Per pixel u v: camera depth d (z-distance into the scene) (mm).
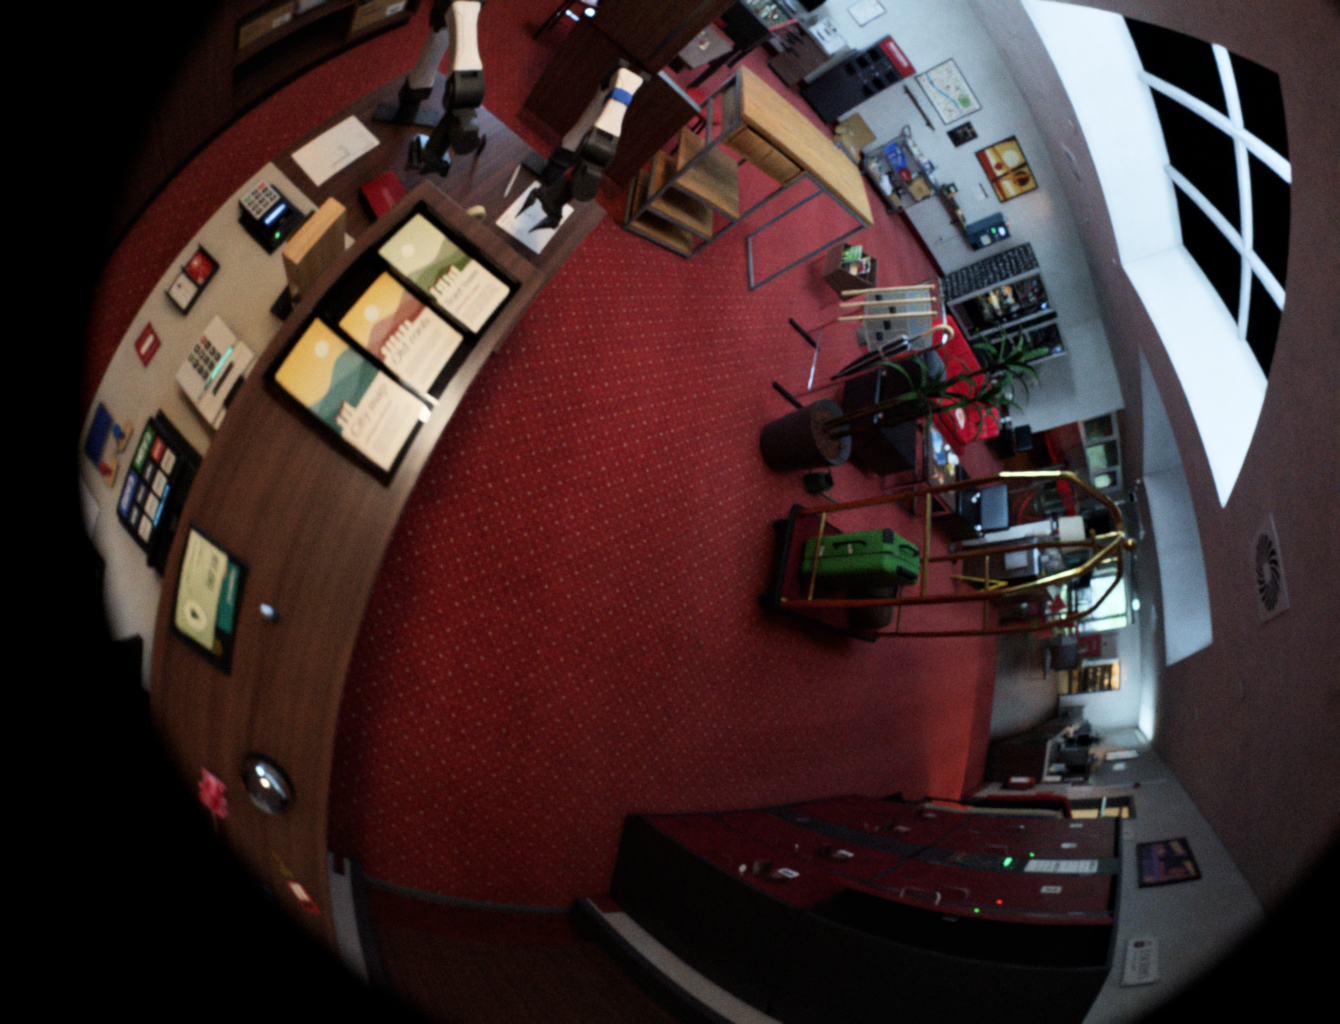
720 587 2075
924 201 6257
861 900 849
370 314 399
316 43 603
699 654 1858
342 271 368
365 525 356
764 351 2842
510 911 651
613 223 2110
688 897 870
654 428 2034
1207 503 2380
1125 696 8371
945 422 4259
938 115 5009
